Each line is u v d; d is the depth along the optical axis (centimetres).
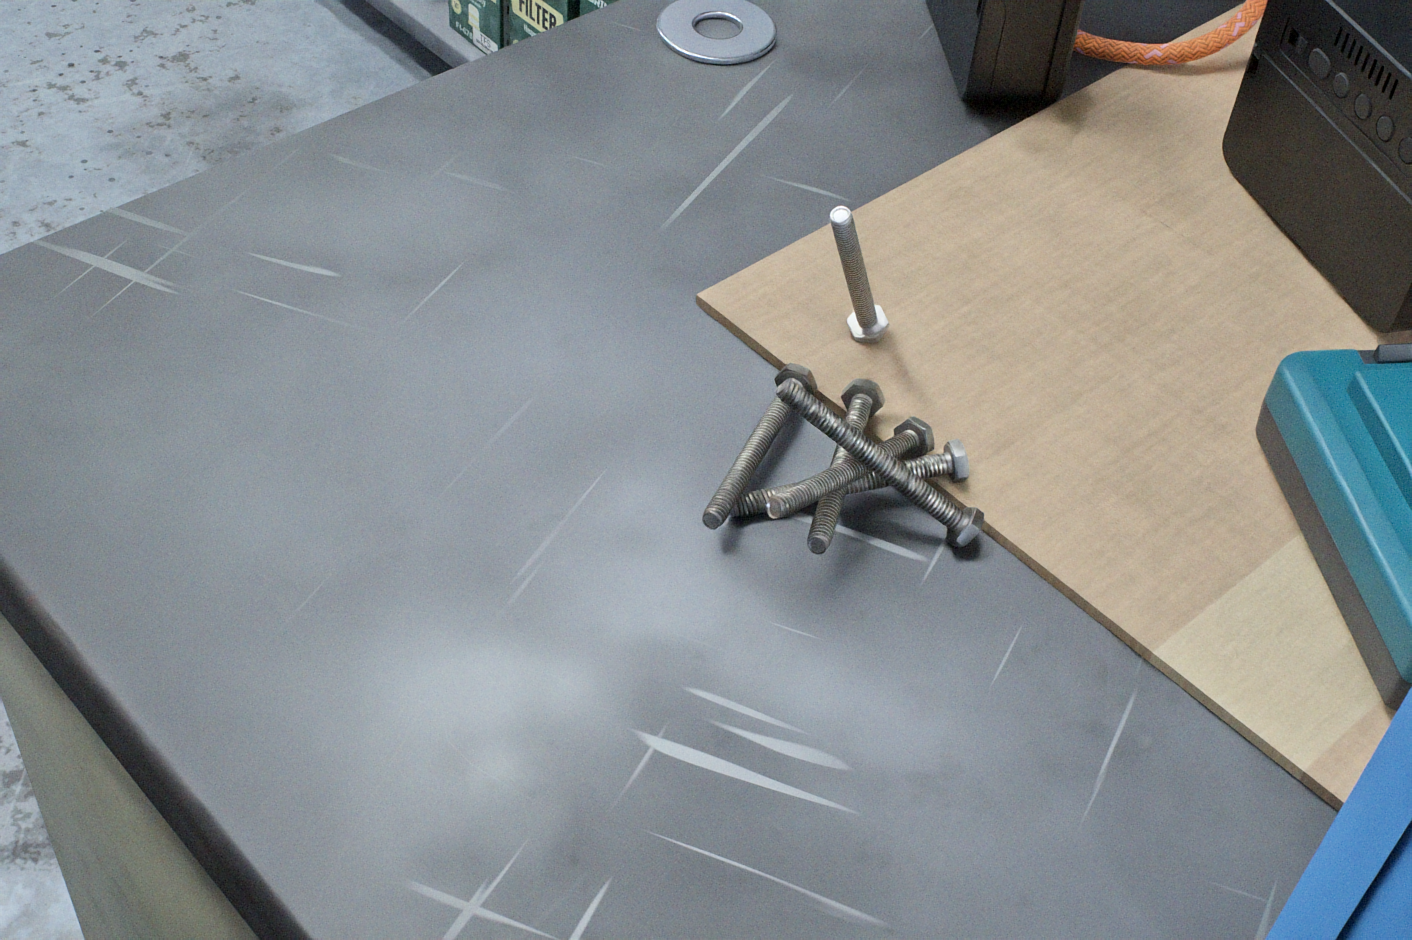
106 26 220.0
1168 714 46.4
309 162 59.7
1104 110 64.5
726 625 47.3
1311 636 48.0
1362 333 56.9
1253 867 43.3
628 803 43.3
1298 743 45.5
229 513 48.8
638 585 48.1
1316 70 56.6
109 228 56.7
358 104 212.6
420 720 44.6
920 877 42.5
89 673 45.0
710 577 48.5
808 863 42.5
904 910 41.8
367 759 43.7
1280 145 59.1
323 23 223.8
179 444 50.4
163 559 47.5
